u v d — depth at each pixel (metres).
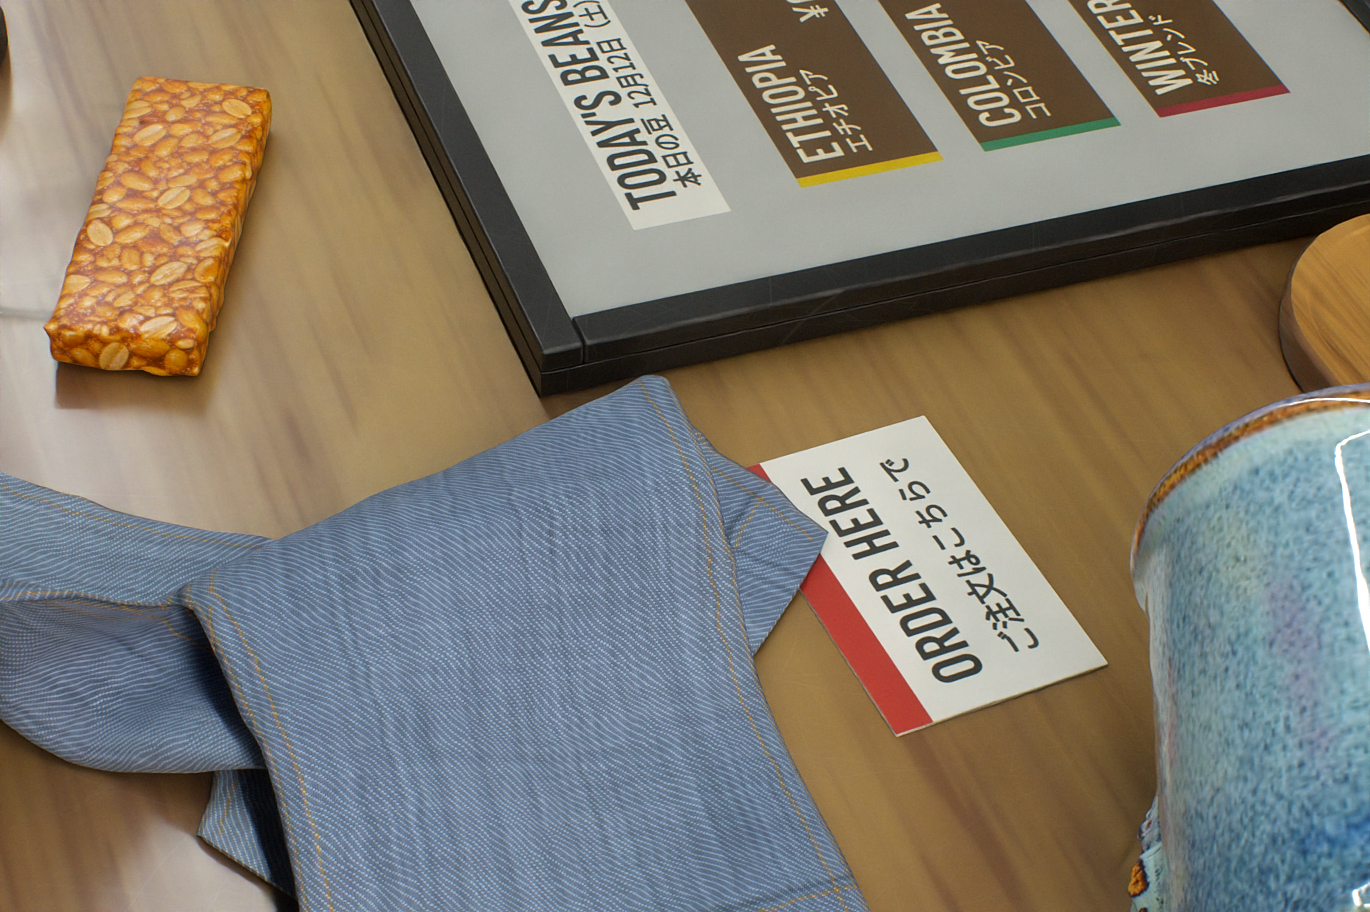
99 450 0.775
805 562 0.750
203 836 0.676
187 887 0.669
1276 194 0.851
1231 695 0.595
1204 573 0.620
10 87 0.892
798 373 0.810
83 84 0.895
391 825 0.655
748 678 0.717
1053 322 0.831
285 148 0.875
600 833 0.680
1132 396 0.809
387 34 0.891
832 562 0.754
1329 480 0.609
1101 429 0.799
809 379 0.808
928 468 0.782
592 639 0.709
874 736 0.712
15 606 0.666
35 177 0.860
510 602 0.701
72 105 0.887
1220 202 0.847
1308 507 0.608
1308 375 0.805
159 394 0.792
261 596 0.690
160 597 0.696
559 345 0.787
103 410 0.787
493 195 0.834
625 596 0.715
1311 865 0.557
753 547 0.753
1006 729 0.716
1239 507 0.620
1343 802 0.561
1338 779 0.565
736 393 0.803
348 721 0.667
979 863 0.684
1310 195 0.853
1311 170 0.860
